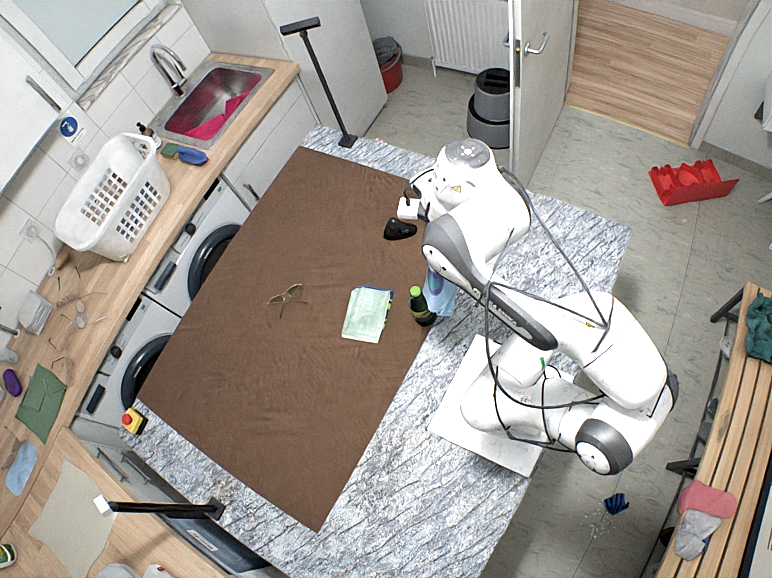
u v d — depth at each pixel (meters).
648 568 1.516
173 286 1.906
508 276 1.444
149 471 1.752
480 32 2.442
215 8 1.823
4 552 1.241
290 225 1.686
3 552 1.239
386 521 1.216
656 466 1.810
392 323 1.456
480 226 0.663
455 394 1.316
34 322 1.618
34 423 1.481
